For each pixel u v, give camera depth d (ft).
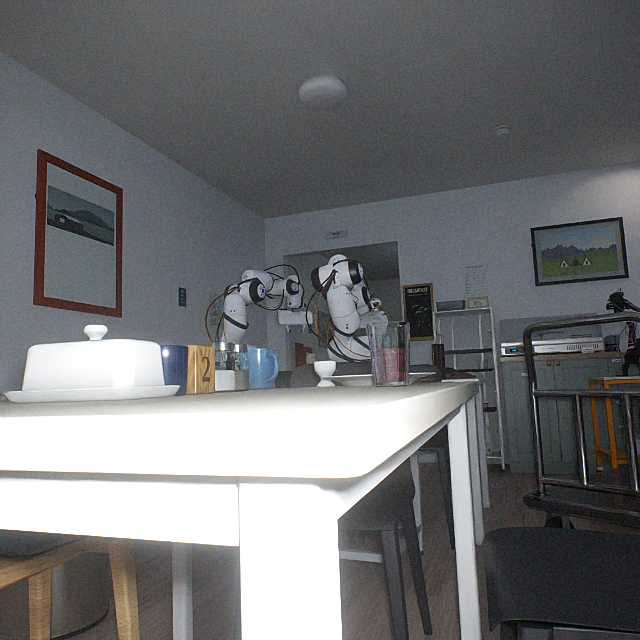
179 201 13.348
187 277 13.429
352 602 5.930
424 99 10.778
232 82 9.905
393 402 0.846
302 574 0.738
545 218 15.081
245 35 8.585
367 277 29.192
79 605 5.424
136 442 0.731
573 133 12.566
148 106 10.629
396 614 3.842
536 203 15.204
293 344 19.783
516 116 11.634
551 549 3.090
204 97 10.381
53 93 9.714
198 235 14.076
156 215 12.398
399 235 16.486
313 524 0.750
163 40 8.626
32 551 3.228
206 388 2.660
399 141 12.643
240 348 3.083
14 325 8.573
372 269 27.136
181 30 8.401
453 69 9.763
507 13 8.299
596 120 11.957
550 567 2.816
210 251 14.599
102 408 1.050
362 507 4.302
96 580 5.633
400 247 16.437
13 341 8.533
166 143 12.270
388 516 3.956
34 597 4.408
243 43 8.784
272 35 8.611
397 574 3.895
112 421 0.748
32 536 3.340
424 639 5.021
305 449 0.650
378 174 14.625
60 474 0.931
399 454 1.513
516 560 2.924
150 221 12.165
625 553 3.039
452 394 1.800
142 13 7.983
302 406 0.792
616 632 2.165
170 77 9.665
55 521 0.925
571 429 12.782
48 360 1.922
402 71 9.765
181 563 4.265
